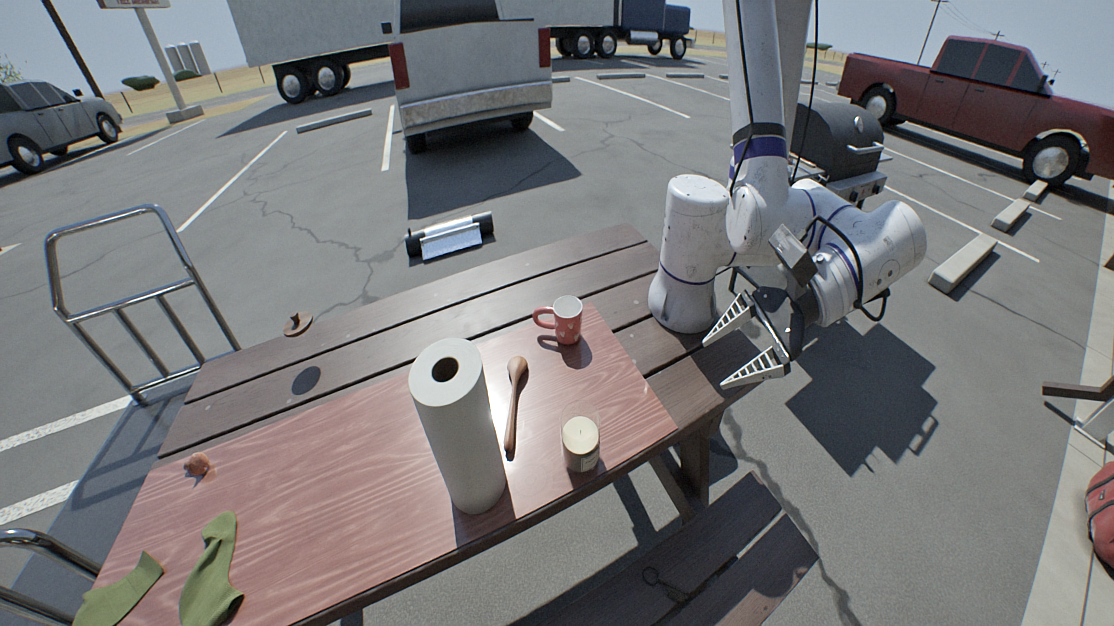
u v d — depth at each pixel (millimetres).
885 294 469
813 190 559
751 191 535
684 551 792
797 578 724
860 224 469
